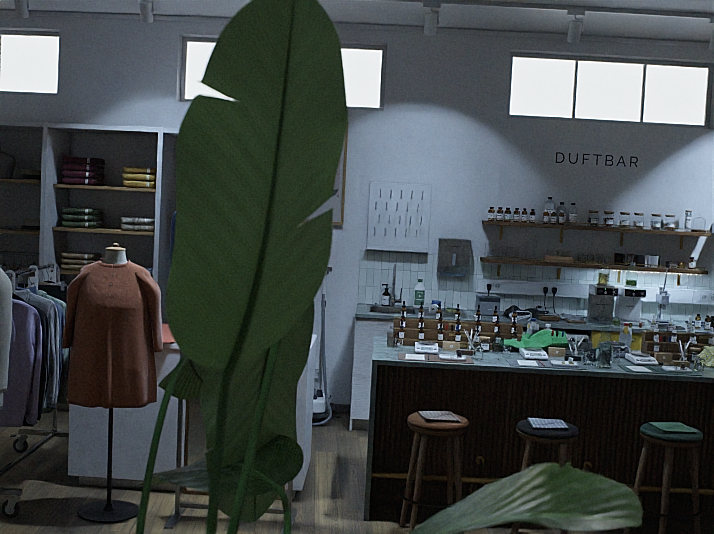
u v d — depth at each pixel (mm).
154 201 7516
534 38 7348
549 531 5078
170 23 7421
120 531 4750
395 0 6310
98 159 7226
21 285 5597
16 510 4825
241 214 1139
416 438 4959
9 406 5001
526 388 5332
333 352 7588
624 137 7387
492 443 5377
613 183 7417
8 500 4817
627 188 7417
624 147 7393
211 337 1223
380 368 5348
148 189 7128
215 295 1184
